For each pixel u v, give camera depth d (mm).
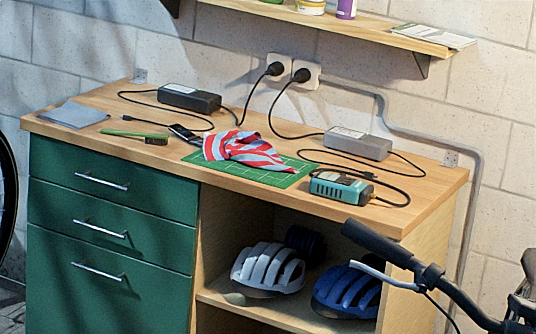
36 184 3269
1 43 3806
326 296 3126
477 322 1914
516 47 3101
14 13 3744
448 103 3236
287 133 3343
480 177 3252
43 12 3694
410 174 3168
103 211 3201
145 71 3606
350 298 3095
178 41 3524
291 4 3267
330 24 3107
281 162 3112
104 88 3514
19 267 4102
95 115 3254
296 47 3369
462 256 3355
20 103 3856
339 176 2952
